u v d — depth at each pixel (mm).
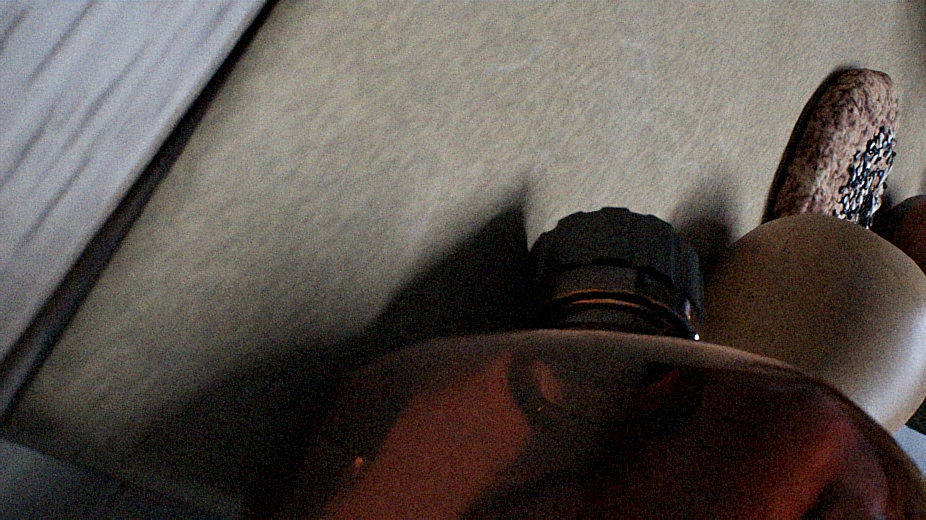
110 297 119
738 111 248
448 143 160
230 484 147
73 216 112
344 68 136
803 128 288
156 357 128
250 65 123
